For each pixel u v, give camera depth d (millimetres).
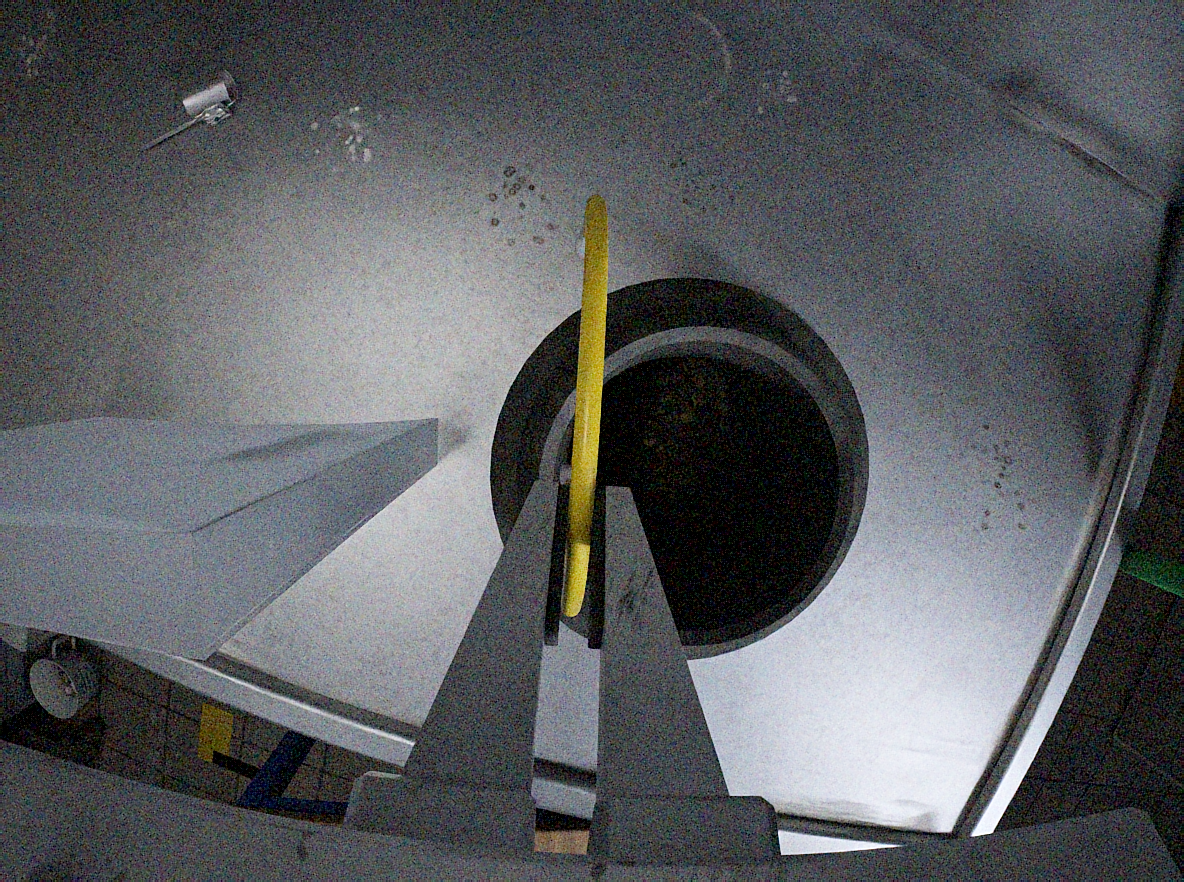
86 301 441
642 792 75
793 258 452
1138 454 460
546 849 556
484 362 457
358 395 458
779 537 484
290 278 445
